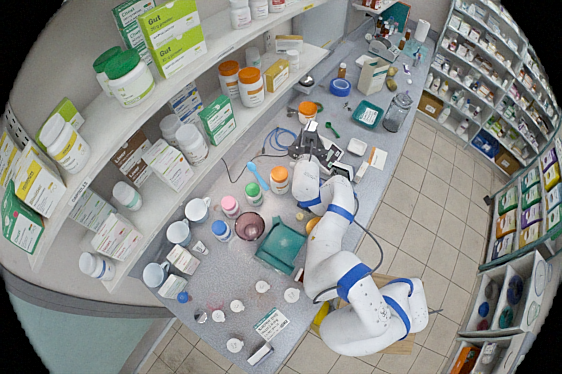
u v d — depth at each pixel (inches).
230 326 27.82
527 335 19.25
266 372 24.97
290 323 28.00
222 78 22.99
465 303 56.65
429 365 49.10
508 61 40.60
